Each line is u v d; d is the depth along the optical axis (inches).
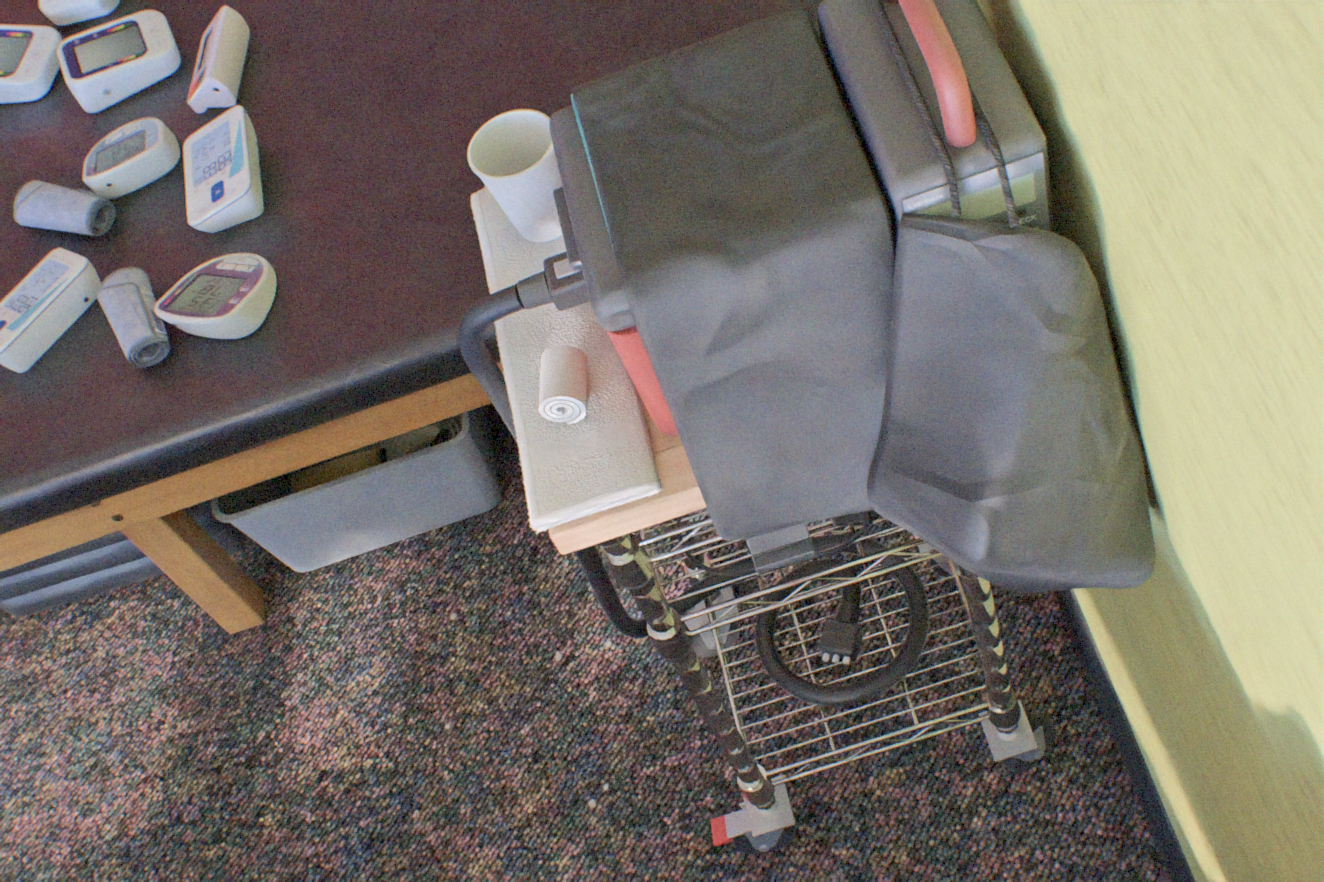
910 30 45.50
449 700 84.63
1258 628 40.45
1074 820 72.79
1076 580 45.32
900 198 42.82
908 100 44.08
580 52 80.22
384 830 81.50
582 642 84.44
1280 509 34.79
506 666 84.85
